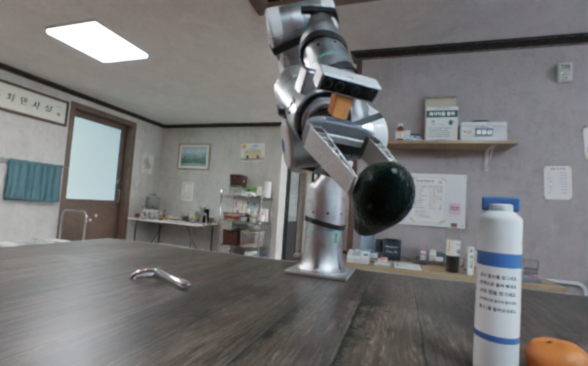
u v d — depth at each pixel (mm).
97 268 835
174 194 5058
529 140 2014
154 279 767
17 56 2833
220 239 4746
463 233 2089
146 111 4421
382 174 287
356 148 449
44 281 682
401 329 545
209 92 3480
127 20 2135
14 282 659
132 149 4602
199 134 5001
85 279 722
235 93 3461
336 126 423
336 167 337
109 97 3880
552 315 679
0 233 3099
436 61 2223
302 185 6246
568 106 1963
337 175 335
